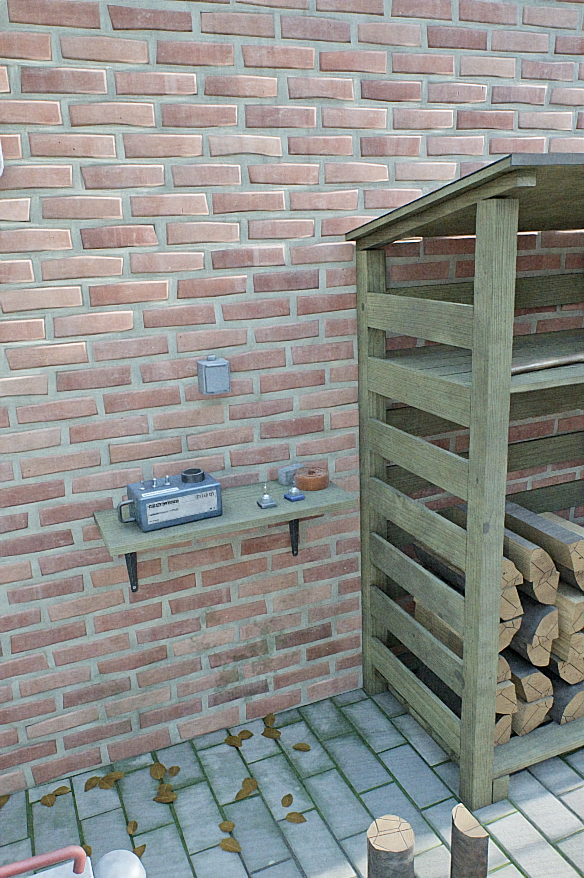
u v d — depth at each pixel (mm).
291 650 2166
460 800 1839
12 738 1888
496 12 1909
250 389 1904
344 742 2056
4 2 1487
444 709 1849
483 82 1949
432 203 1540
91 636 1908
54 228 1629
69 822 1819
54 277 1651
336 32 1760
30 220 1608
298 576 2112
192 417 1861
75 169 1614
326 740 2076
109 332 1732
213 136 1709
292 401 1961
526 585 1821
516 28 1946
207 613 2024
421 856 1676
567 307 2246
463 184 1416
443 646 1820
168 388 1818
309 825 1777
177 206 1716
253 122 1738
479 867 1436
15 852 1736
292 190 1818
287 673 2180
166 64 1634
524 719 1902
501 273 1431
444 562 1897
